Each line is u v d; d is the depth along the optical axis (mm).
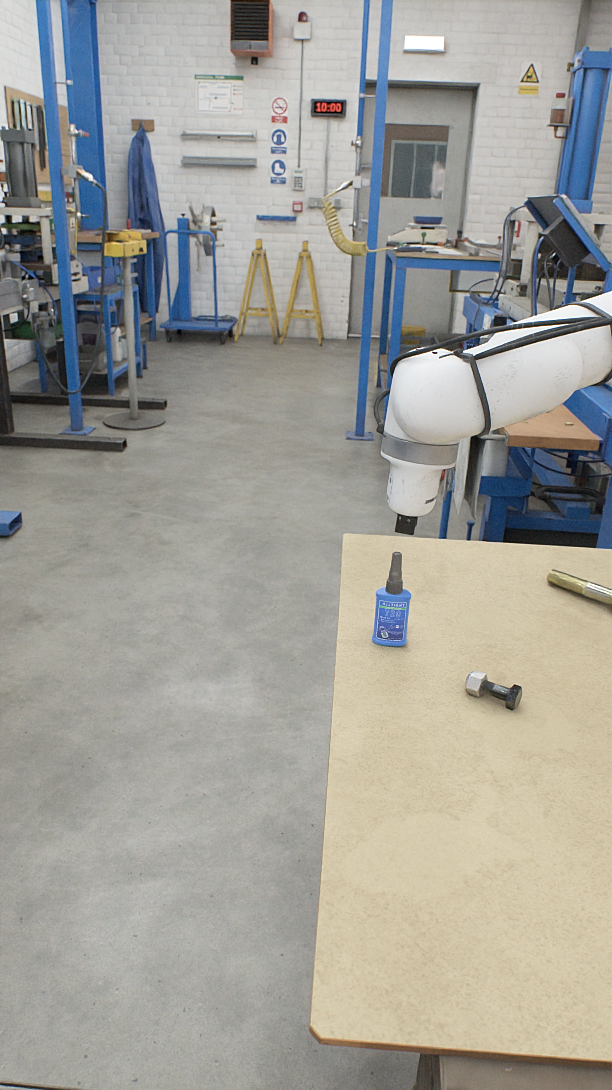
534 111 6376
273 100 6470
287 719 1827
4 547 2669
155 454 3717
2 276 3413
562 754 691
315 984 477
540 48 6192
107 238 3751
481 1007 466
